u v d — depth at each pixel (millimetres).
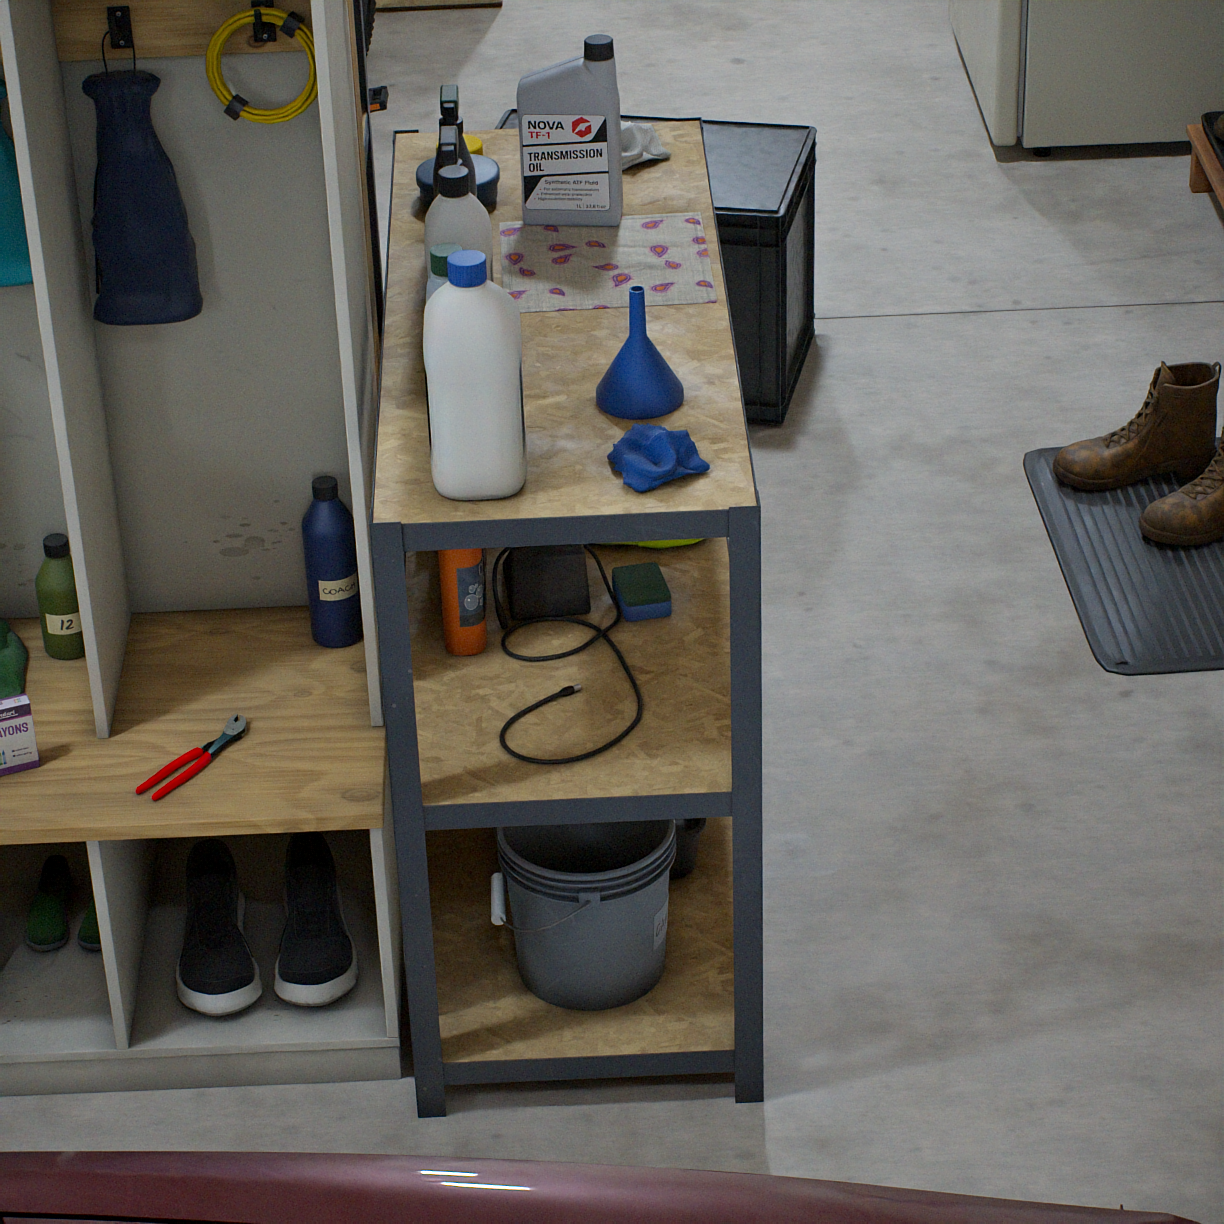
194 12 3868
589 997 4127
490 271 3922
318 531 4155
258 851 4493
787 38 7281
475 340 3553
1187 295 6080
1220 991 4272
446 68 7191
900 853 4567
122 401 4168
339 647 4248
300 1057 4146
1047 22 6468
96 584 4028
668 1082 4150
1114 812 4635
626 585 4207
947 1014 4251
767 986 4315
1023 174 6588
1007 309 6053
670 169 4463
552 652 4131
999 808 4654
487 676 4087
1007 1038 4203
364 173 4096
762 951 3977
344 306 3764
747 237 5497
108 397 4164
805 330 5907
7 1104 4153
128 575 4309
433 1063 4057
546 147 4246
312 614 4239
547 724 3987
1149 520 5258
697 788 3856
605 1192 2511
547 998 4154
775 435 5654
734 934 3961
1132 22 6473
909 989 4299
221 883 4264
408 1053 4218
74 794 3975
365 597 3980
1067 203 6458
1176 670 4949
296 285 4087
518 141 4565
